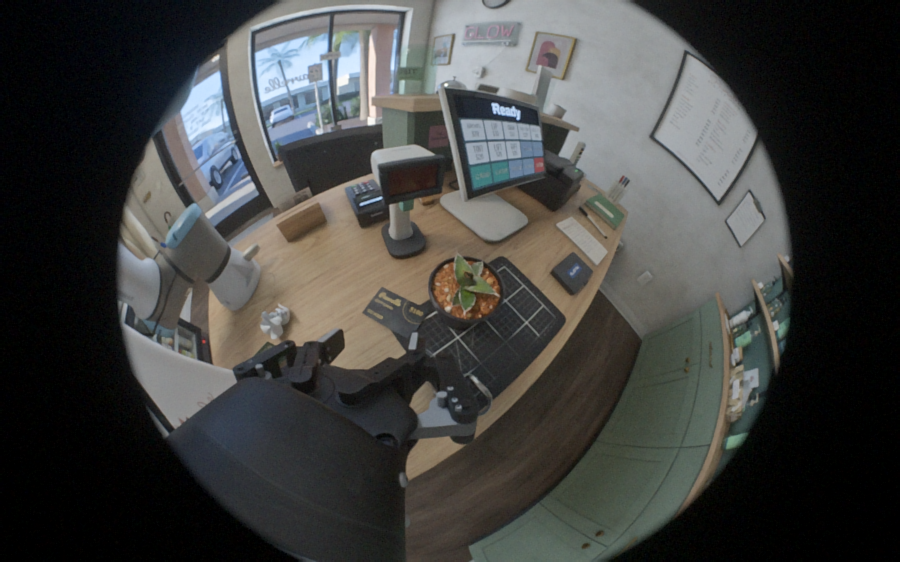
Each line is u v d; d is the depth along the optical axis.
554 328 0.280
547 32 0.343
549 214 0.465
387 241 0.323
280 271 0.269
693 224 0.493
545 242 0.395
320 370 0.079
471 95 0.181
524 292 0.311
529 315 0.288
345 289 0.274
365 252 0.318
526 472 0.569
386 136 0.365
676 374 0.448
